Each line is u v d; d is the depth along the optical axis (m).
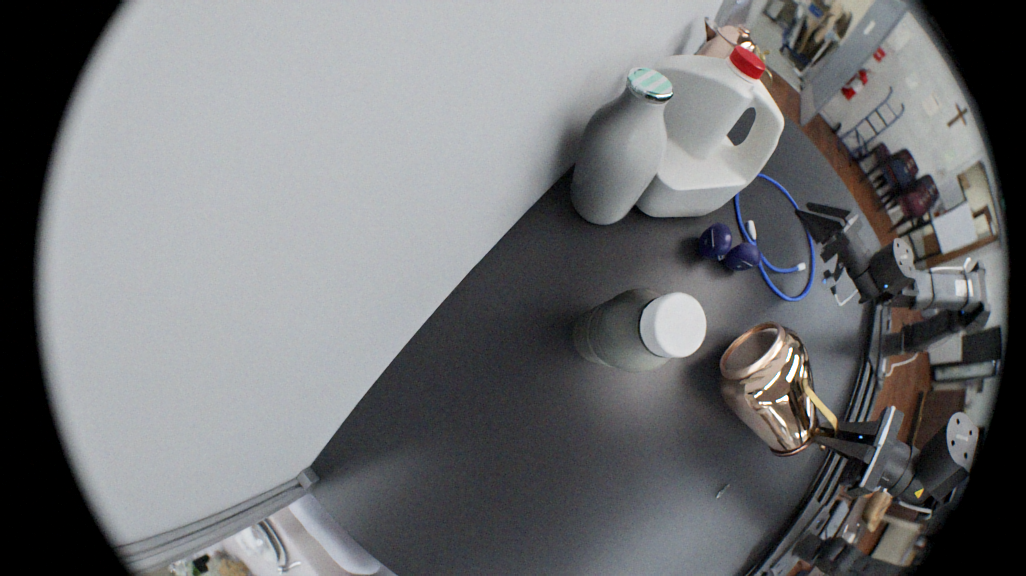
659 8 0.208
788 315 0.350
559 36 0.157
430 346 0.357
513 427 0.332
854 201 0.409
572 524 0.295
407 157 0.147
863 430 0.110
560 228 0.390
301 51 0.055
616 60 0.251
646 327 0.158
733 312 0.356
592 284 0.371
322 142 0.093
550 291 0.371
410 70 0.102
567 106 0.256
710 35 0.304
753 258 0.310
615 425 0.328
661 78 0.179
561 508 0.302
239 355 0.109
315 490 0.301
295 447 0.236
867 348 0.302
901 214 1.412
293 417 0.202
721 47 0.292
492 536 0.292
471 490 0.311
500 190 0.282
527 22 0.126
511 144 0.232
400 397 0.342
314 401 0.226
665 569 0.258
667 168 0.293
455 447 0.326
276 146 0.074
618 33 0.204
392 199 0.162
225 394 0.106
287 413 0.189
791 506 0.256
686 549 0.266
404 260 0.224
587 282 0.372
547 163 0.330
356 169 0.121
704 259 0.376
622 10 0.173
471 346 0.357
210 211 0.060
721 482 0.294
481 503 0.306
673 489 0.300
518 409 0.337
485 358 0.353
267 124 0.064
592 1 0.141
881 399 0.940
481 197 0.260
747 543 0.250
